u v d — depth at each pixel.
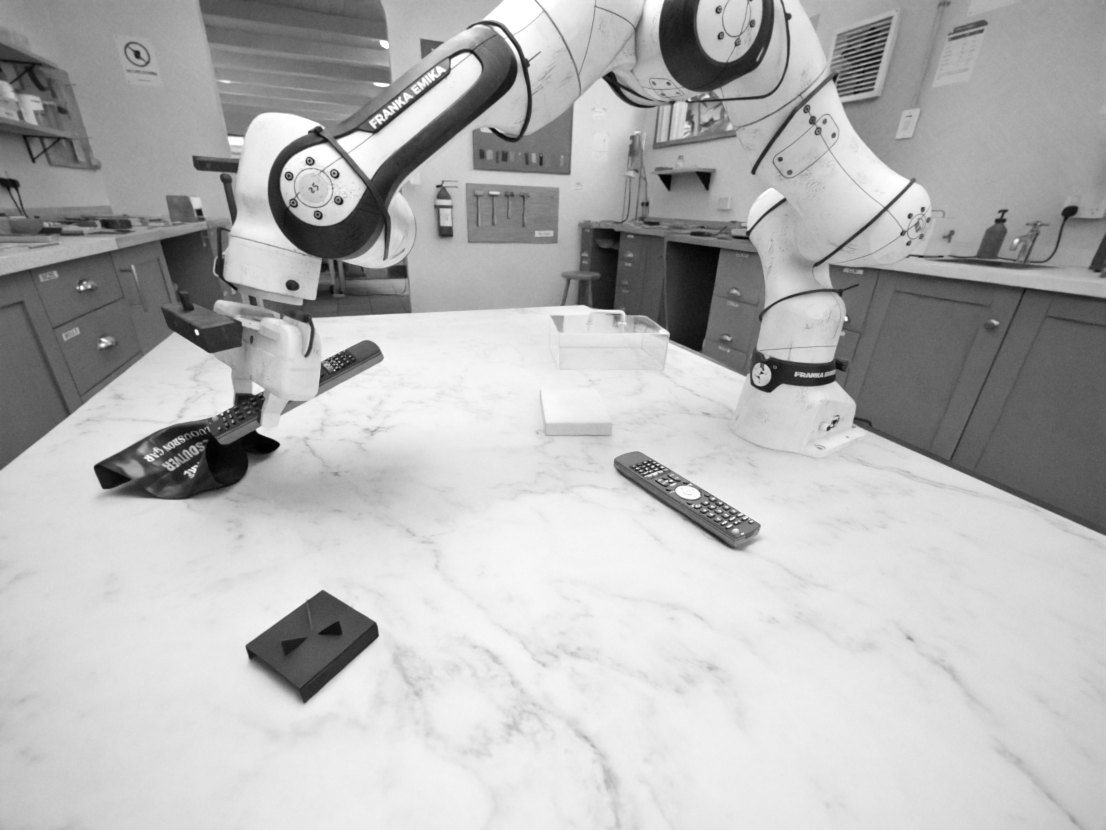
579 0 0.435
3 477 0.609
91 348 1.452
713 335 2.749
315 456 0.682
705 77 0.456
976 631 0.429
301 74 7.286
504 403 0.884
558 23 0.437
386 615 0.425
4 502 0.561
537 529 0.544
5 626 0.403
